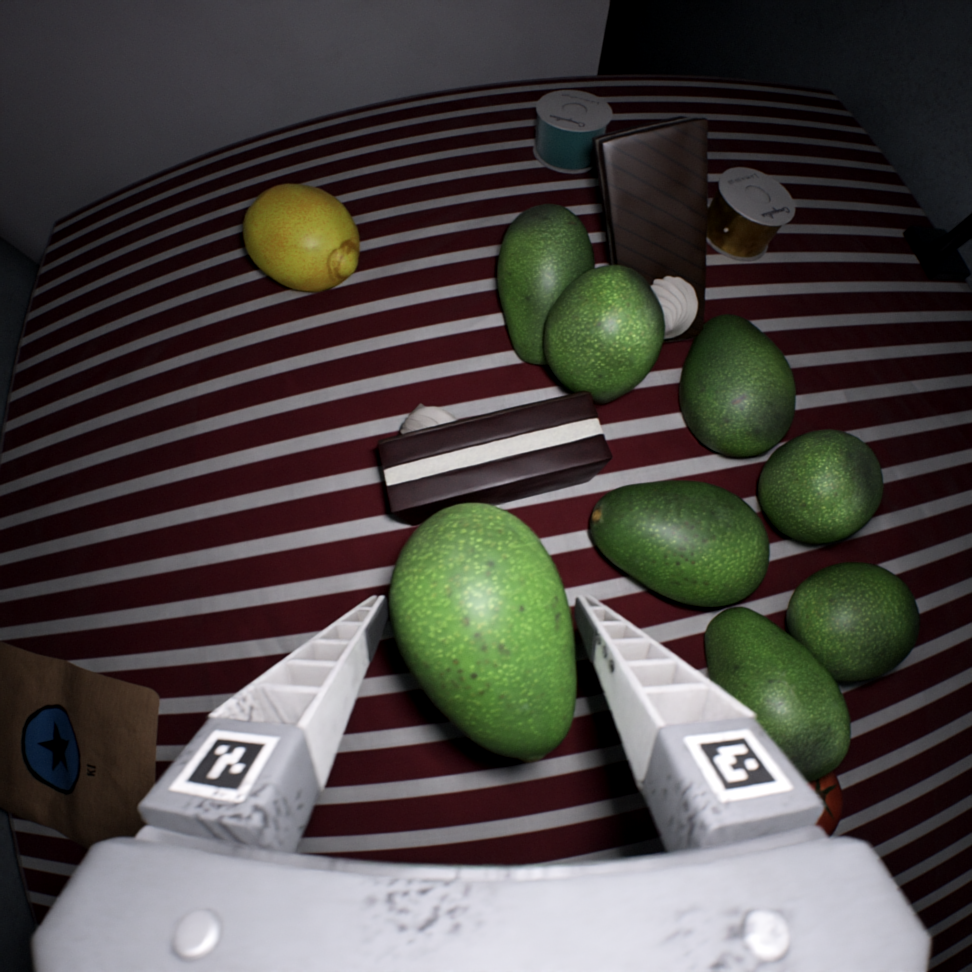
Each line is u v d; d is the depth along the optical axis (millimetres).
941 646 210
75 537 258
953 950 161
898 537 226
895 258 269
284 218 216
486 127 311
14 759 214
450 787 216
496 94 322
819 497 161
